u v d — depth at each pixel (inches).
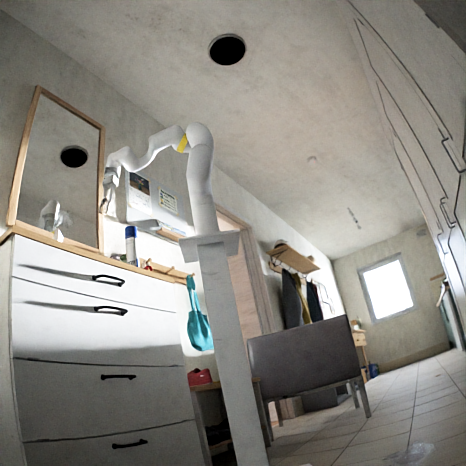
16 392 28.70
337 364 80.62
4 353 31.39
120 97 95.49
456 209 63.10
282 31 86.67
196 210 53.42
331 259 280.36
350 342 82.17
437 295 230.51
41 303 36.72
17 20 62.46
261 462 37.46
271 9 79.29
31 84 63.57
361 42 79.56
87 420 35.04
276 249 151.30
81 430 33.56
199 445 49.67
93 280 45.93
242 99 109.55
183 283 89.79
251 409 40.67
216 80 100.09
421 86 50.03
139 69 89.90
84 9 67.25
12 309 32.70
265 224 167.43
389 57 59.95
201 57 90.93
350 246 261.30
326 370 80.66
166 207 96.24
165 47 85.07
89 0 65.37
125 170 85.46
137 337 49.13
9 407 28.69
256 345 87.26
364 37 73.52
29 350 32.59
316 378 80.45
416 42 40.09
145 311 53.03
